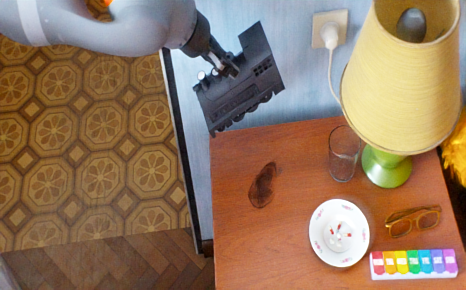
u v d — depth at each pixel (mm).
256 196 1492
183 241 2128
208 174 1809
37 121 2436
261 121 1672
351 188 1483
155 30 1097
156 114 2409
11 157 2360
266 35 1468
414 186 1473
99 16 2695
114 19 1108
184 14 1173
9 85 2537
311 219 1428
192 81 1550
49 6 1095
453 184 1687
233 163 1544
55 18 1102
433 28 1338
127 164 2304
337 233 1413
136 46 1110
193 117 1639
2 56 2618
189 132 1678
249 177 1520
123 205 2218
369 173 1483
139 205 2212
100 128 2396
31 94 2506
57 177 2299
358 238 1399
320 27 1453
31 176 2310
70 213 2219
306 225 1443
